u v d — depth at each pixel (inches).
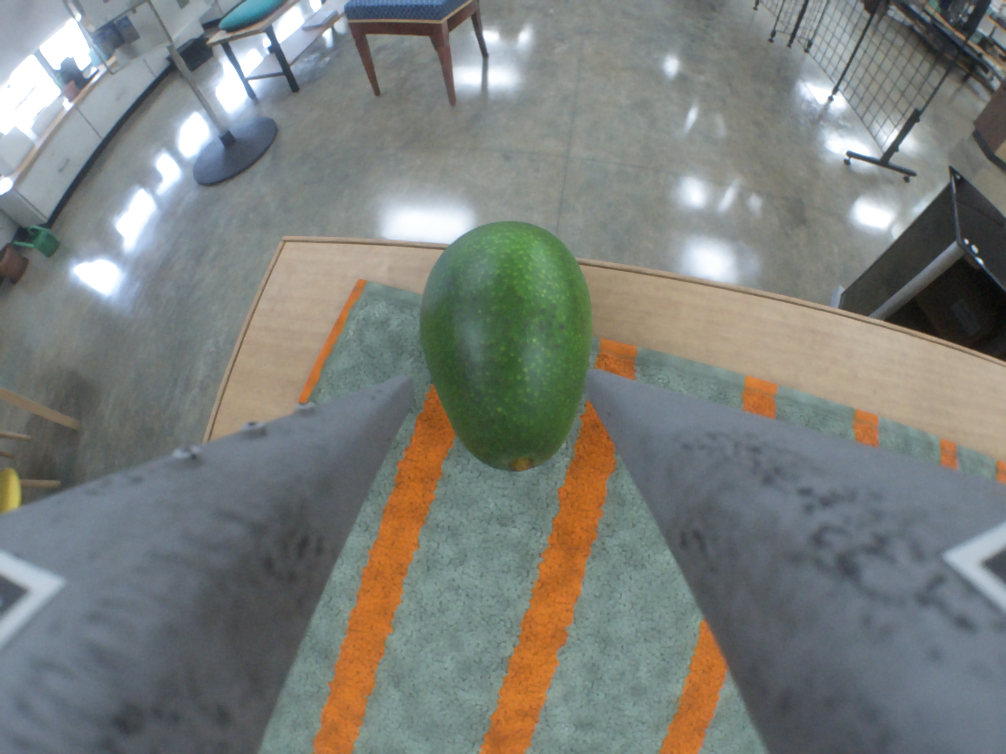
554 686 5.97
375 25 51.15
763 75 66.87
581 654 6.14
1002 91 47.30
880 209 53.33
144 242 58.83
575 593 6.51
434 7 45.89
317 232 55.05
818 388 7.61
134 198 64.34
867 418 7.14
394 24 50.25
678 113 61.05
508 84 65.17
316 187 58.47
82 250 61.19
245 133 64.62
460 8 49.83
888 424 7.05
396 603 6.57
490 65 68.01
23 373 51.90
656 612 6.30
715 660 5.90
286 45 70.05
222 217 58.35
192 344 50.18
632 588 6.47
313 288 9.04
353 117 64.49
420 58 70.75
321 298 8.92
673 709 5.65
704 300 8.42
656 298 8.48
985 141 60.78
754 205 53.34
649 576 6.52
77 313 55.03
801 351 7.91
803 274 49.01
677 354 8.03
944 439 6.77
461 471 7.32
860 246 50.56
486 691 5.99
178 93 80.00
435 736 5.71
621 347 7.96
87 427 46.86
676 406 2.58
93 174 72.03
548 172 56.40
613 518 6.90
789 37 75.62
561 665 6.09
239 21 52.30
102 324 53.31
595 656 6.11
